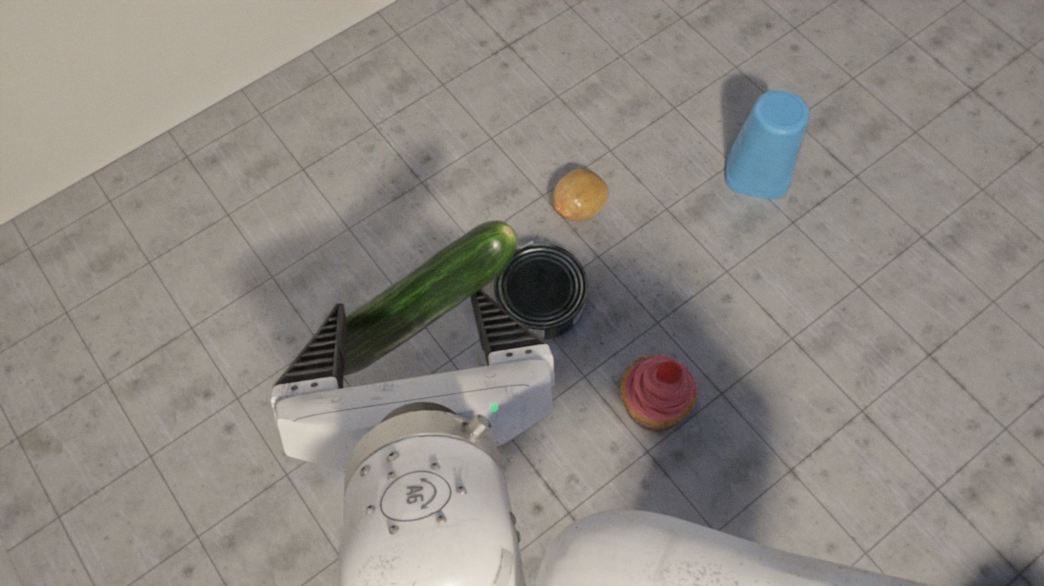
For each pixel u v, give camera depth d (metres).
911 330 0.812
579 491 0.755
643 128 0.914
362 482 0.391
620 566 0.312
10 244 0.869
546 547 0.736
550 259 0.817
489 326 0.551
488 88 0.939
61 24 0.757
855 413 0.780
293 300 0.837
